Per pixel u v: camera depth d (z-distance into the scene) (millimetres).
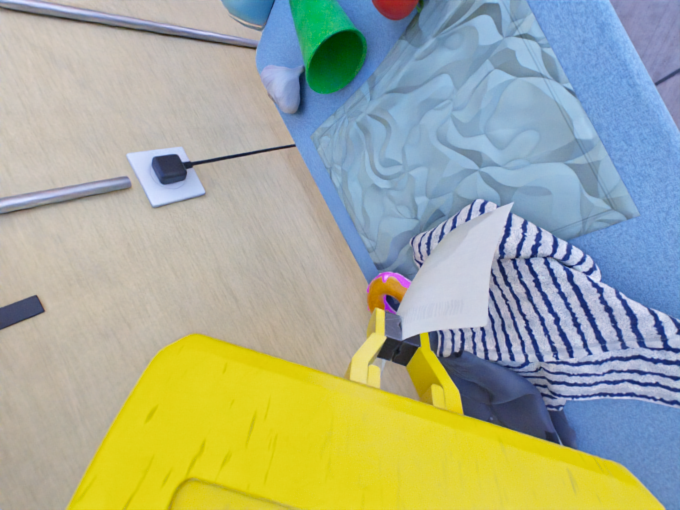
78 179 364
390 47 326
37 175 339
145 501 69
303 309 513
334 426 91
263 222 522
